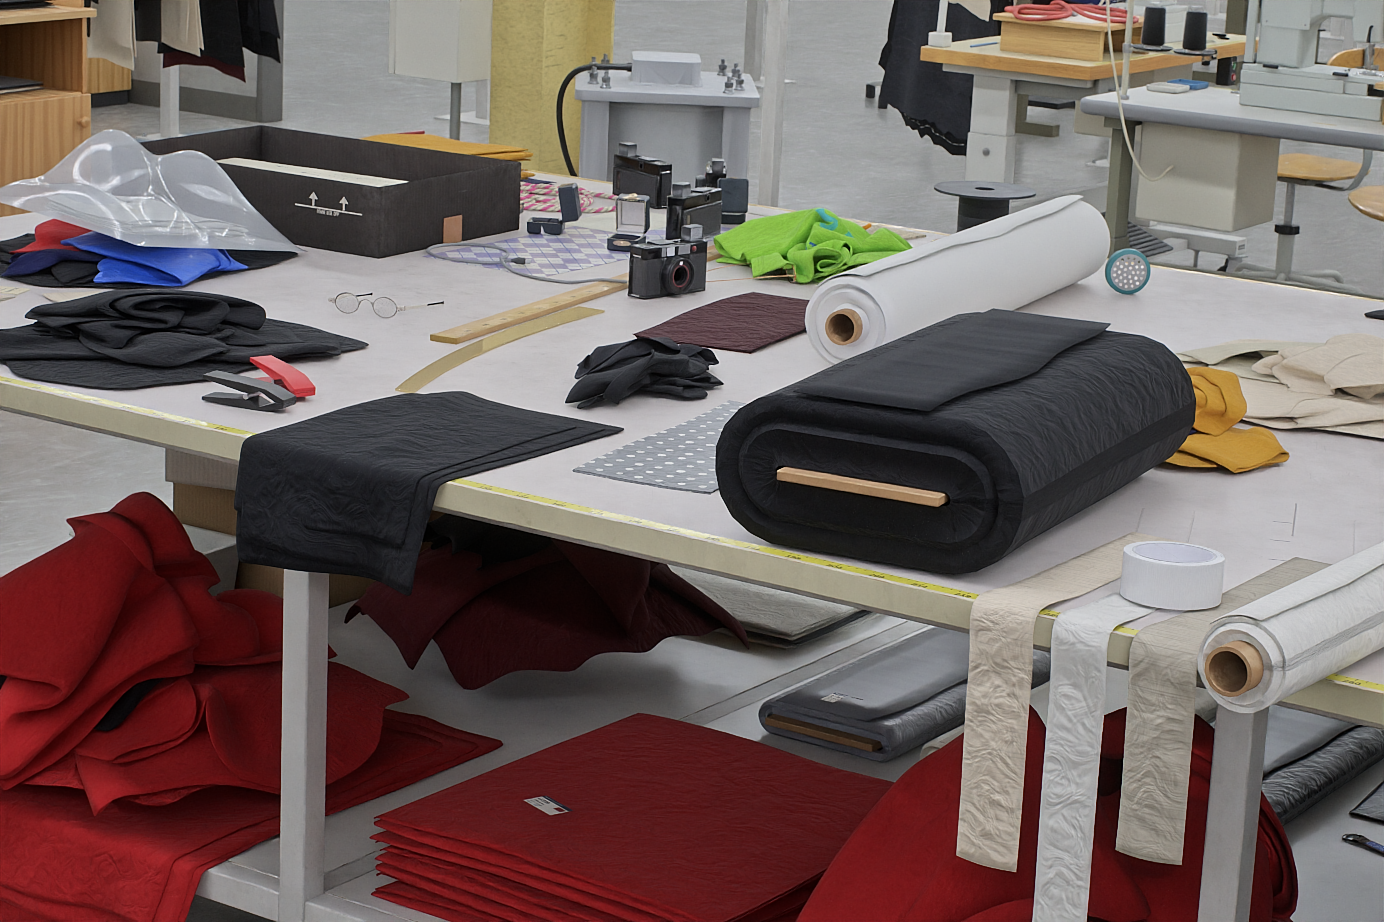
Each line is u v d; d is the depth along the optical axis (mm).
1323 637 2781
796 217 4809
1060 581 3134
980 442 3077
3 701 3976
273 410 3705
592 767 3983
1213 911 3081
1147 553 3115
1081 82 8758
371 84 13595
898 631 4993
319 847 3798
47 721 3984
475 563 4597
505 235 4936
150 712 4064
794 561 3169
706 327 4268
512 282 4556
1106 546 3273
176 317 3987
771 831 3793
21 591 4069
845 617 5011
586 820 3793
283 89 13303
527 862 3657
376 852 3958
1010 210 9023
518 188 4969
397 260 4685
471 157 5013
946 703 4487
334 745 4168
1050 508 3158
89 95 8972
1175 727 2945
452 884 3725
